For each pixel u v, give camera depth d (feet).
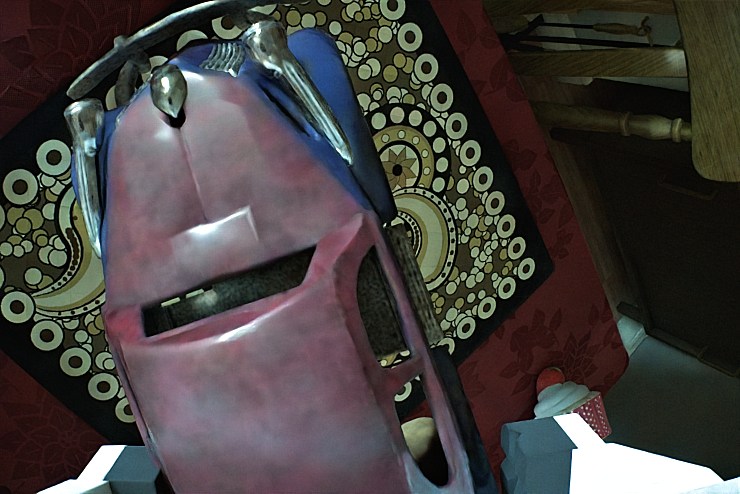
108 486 0.315
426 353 0.327
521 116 1.436
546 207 1.570
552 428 0.359
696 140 1.786
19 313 0.964
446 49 1.258
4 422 1.005
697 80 1.658
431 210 1.361
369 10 1.144
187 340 0.288
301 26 1.085
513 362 1.684
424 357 0.326
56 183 0.943
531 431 0.358
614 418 5.604
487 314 1.550
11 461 1.030
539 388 1.761
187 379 0.283
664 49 1.687
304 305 0.288
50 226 0.957
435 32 1.232
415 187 1.321
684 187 4.015
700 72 1.633
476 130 1.360
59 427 1.068
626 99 4.664
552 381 1.736
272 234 0.327
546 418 0.374
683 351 5.556
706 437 4.949
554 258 1.645
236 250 0.329
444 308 1.467
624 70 1.815
